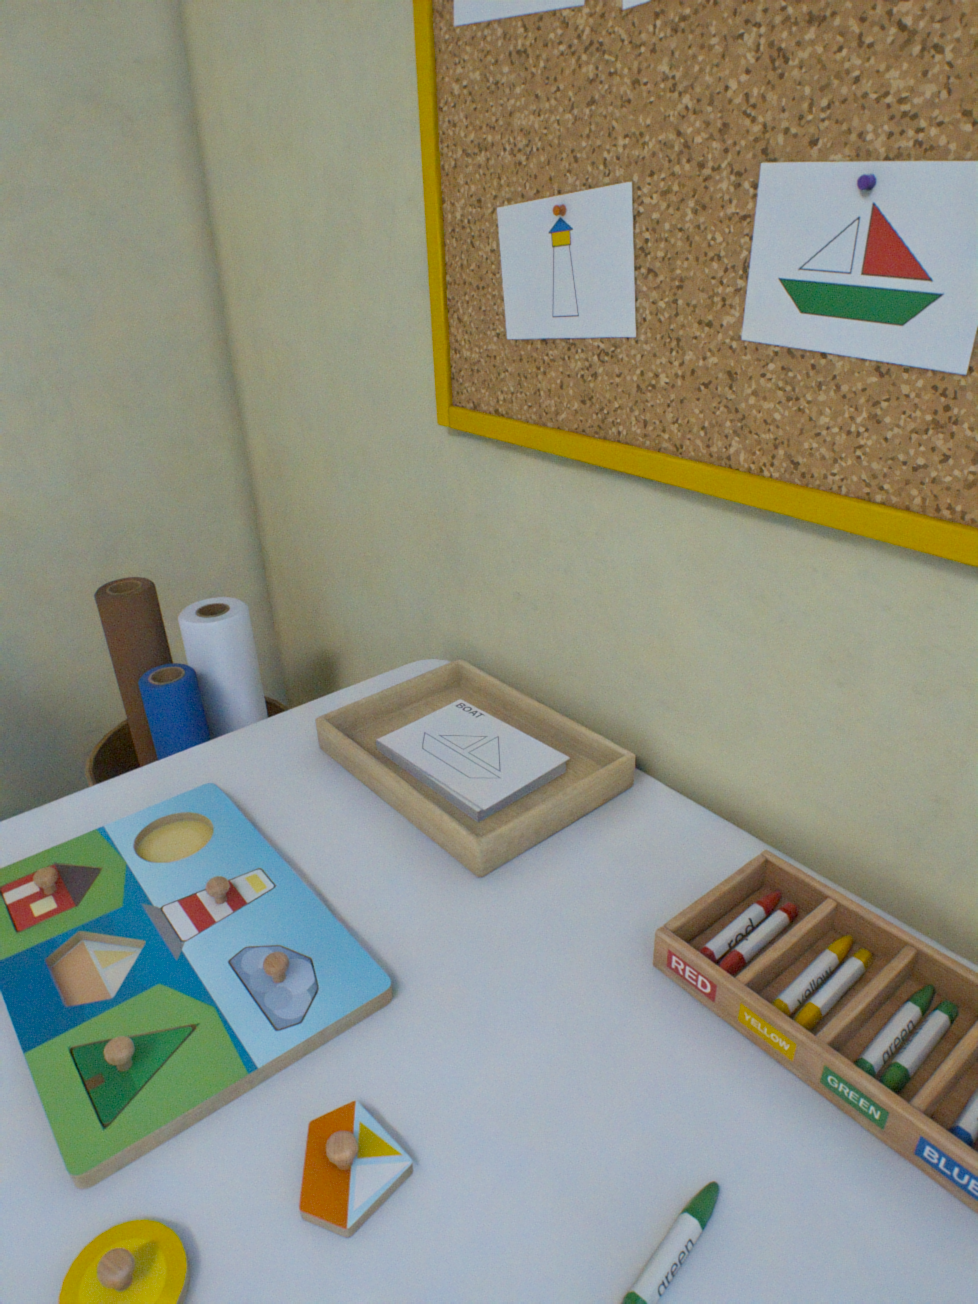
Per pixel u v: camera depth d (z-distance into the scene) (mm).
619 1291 397
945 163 429
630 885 646
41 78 973
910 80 430
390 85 770
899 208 454
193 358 1203
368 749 814
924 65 422
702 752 731
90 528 1194
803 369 532
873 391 501
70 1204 441
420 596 1023
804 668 620
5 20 931
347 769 790
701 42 512
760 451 577
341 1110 479
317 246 956
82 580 1212
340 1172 446
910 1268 398
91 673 1267
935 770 561
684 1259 409
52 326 1076
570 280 659
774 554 609
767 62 485
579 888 645
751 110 503
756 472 585
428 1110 487
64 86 990
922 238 450
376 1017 546
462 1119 481
